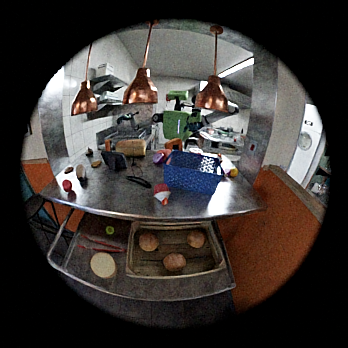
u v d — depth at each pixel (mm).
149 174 628
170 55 1459
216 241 395
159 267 341
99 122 1186
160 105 3651
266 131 452
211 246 430
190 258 397
